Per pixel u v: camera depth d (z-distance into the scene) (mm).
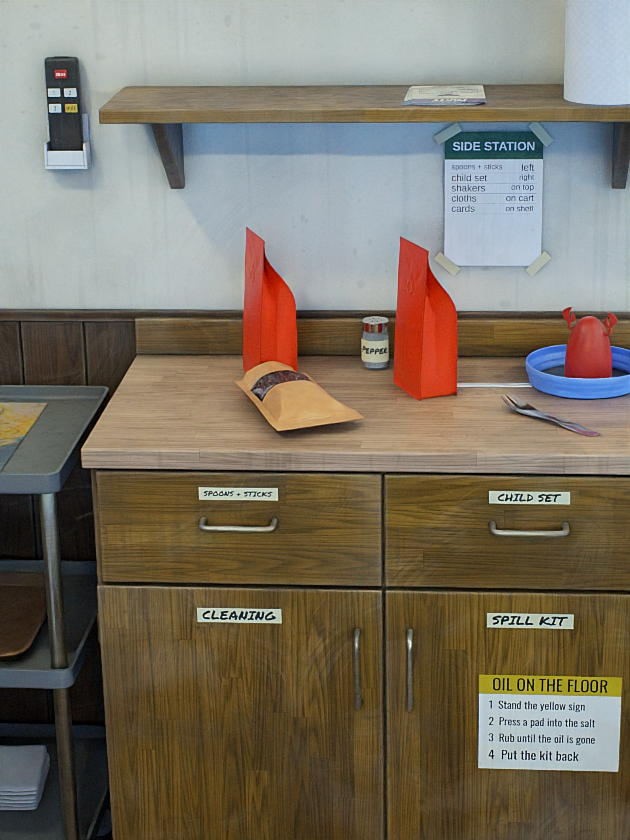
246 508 2579
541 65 2801
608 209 2865
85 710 3226
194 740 2705
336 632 2630
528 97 2691
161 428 2641
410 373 2750
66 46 2850
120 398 2773
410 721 2667
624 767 2663
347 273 2932
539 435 2584
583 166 2846
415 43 2806
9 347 3018
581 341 2758
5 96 2883
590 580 2572
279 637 2640
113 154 2900
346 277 2934
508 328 2918
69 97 2848
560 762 2668
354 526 2575
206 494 2576
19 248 2962
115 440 2596
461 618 2607
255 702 2677
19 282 2981
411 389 2760
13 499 3106
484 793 2695
